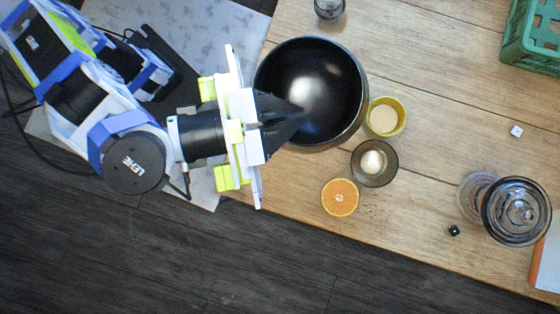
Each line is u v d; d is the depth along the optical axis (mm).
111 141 587
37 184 1859
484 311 1809
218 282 1824
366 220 1113
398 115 1103
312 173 1123
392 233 1110
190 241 1837
